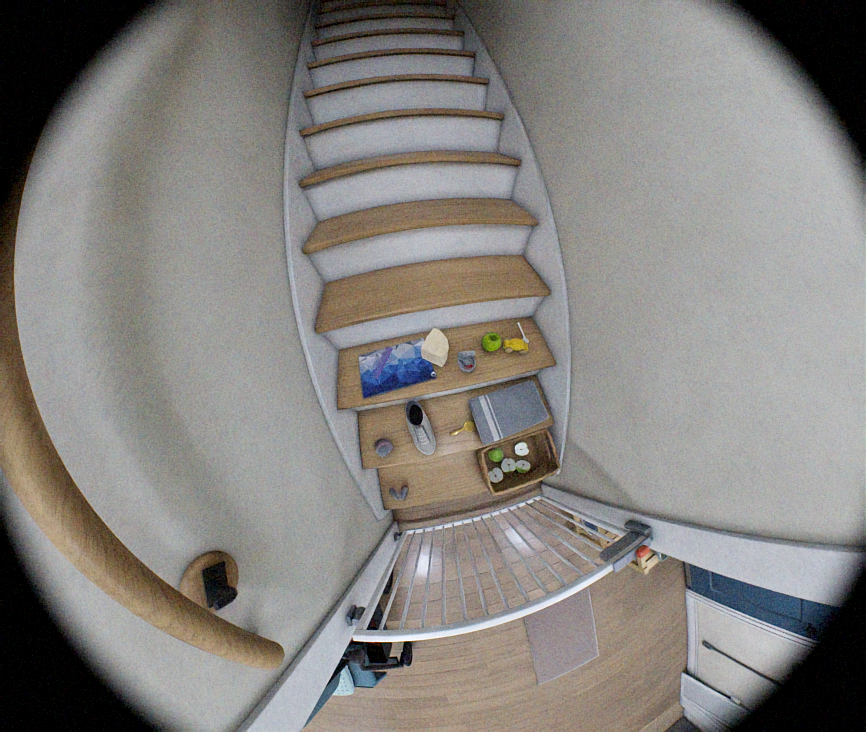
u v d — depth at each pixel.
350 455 0.644
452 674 0.371
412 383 0.682
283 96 0.233
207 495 0.143
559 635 0.460
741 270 0.105
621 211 0.294
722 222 0.107
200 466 0.150
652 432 0.335
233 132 0.149
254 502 0.220
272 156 0.298
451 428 0.793
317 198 0.530
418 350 0.745
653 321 0.309
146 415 0.092
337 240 0.520
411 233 0.596
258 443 0.280
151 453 0.087
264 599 0.130
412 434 0.710
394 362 0.721
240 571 0.128
